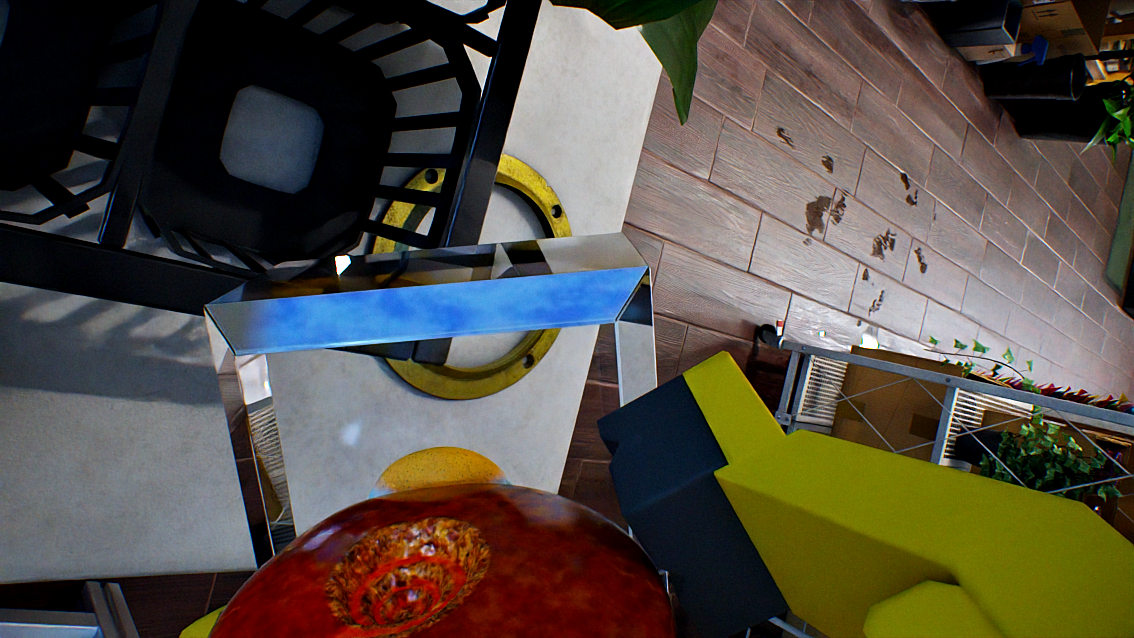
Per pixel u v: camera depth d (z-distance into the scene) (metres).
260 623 0.056
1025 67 2.499
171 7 0.211
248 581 0.064
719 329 1.751
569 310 0.077
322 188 0.309
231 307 0.079
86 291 0.206
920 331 2.531
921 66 2.265
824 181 1.976
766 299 1.866
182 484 0.292
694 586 0.060
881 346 2.340
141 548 0.285
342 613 0.056
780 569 0.058
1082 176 3.556
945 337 2.682
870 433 1.804
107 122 0.258
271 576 0.062
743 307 1.804
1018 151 2.926
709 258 1.692
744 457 0.055
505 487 0.072
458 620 0.051
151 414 0.281
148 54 0.212
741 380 0.063
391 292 0.079
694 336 1.691
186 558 0.297
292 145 0.302
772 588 0.061
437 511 0.066
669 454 0.060
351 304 0.078
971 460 1.521
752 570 0.060
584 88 0.403
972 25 2.226
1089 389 4.214
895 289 2.352
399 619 0.060
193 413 0.291
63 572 0.269
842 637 0.057
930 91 2.329
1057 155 3.259
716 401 0.063
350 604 0.059
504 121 0.292
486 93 0.286
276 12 0.291
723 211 1.699
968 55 2.438
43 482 0.260
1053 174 3.257
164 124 0.267
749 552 0.059
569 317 0.076
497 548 0.059
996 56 2.397
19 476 0.255
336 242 0.317
